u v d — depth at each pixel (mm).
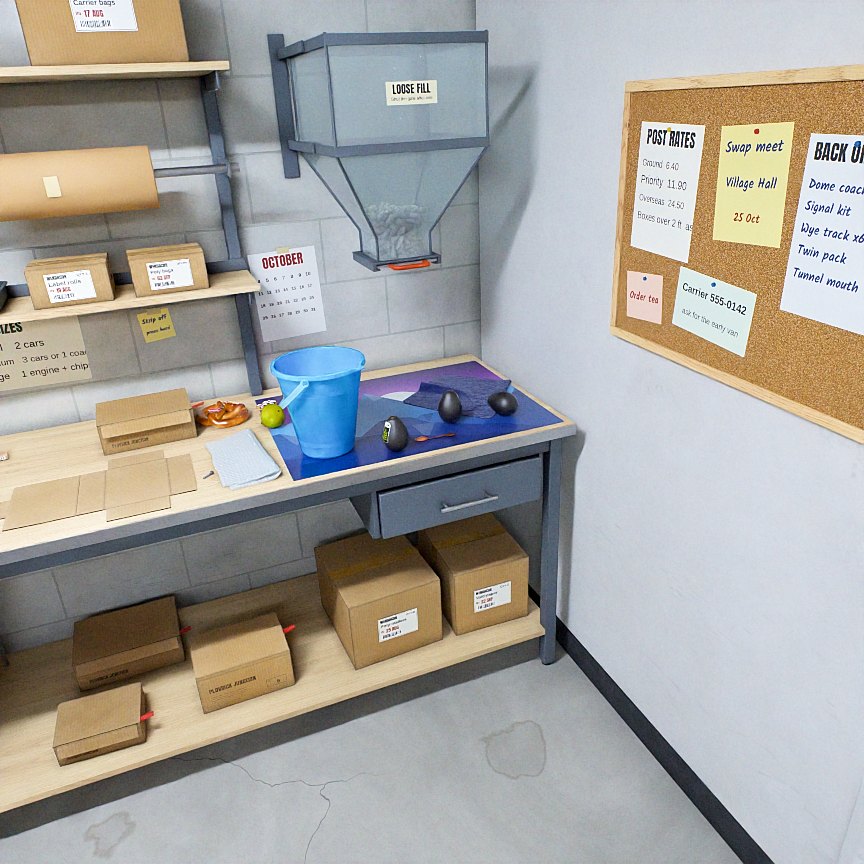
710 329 1489
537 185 2035
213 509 1685
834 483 1289
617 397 1872
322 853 1827
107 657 2146
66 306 1818
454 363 2503
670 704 1923
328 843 1851
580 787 1967
